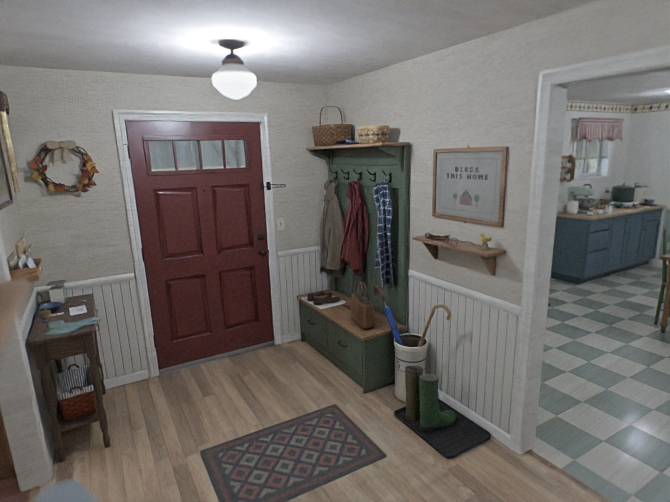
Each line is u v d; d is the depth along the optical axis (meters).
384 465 2.431
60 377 2.778
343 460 2.474
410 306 3.203
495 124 2.325
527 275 2.267
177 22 1.921
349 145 3.141
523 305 2.311
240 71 2.233
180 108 3.229
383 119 3.171
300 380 3.375
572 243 5.511
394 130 3.078
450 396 2.954
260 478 2.354
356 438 2.662
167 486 2.321
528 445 2.508
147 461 2.518
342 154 3.668
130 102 3.056
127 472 2.433
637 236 5.951
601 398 3.016
